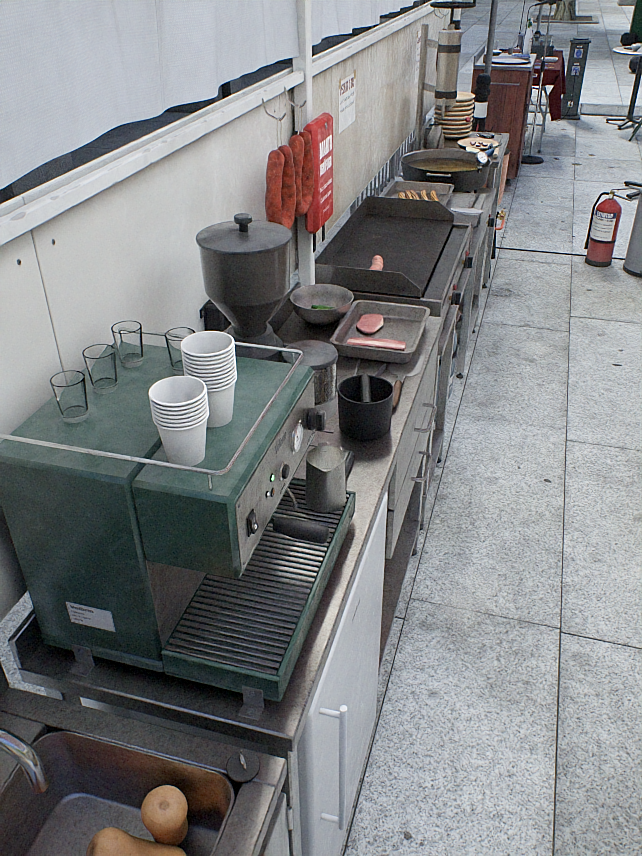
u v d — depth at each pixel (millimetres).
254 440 946
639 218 4420
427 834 1754
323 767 1284
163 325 1409
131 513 907
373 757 1918
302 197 1890
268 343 1341
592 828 1763
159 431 879
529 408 3313
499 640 2231
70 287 1104
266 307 1272
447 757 1917
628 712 2023
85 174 1098
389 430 1621
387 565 2269
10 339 991
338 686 1309
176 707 1046
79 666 1096
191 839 1038
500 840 1741
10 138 909
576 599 2366
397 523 1777
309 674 1090
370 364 1868
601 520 2681
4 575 1054
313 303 2125
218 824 1035
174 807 944
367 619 1535
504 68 5716
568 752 1926
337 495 1278
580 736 1964
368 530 1355
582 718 2009
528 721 2002
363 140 2708
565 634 2249
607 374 3561
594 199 5873
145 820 939
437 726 1991
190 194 1436
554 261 4777
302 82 1871
